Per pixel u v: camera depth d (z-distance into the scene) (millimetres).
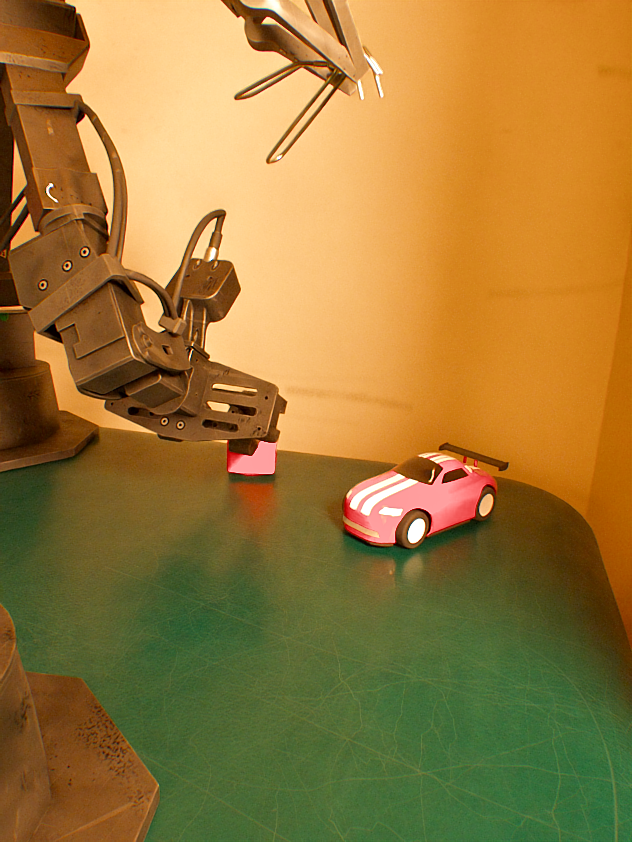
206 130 919
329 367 961
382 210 885
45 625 387
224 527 534
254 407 502
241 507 575
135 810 252
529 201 835
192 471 655
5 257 642
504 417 913
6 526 516
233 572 462
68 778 266
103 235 453
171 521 540
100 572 453
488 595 446
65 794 258
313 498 601
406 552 504
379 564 483
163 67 912
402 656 375
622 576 668
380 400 954
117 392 469
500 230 853
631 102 776
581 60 778
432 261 885
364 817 266
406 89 838
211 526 534
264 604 423
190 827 257
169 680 344
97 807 253
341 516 565
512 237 851
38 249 429
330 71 364
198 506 573
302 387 980
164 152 943
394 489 521
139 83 927
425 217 873
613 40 764
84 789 261
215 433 506
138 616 402
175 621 399
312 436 996
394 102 846
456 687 349
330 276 927
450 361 913
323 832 258
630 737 325
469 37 803
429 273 890
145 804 255
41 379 684
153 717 317
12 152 592
